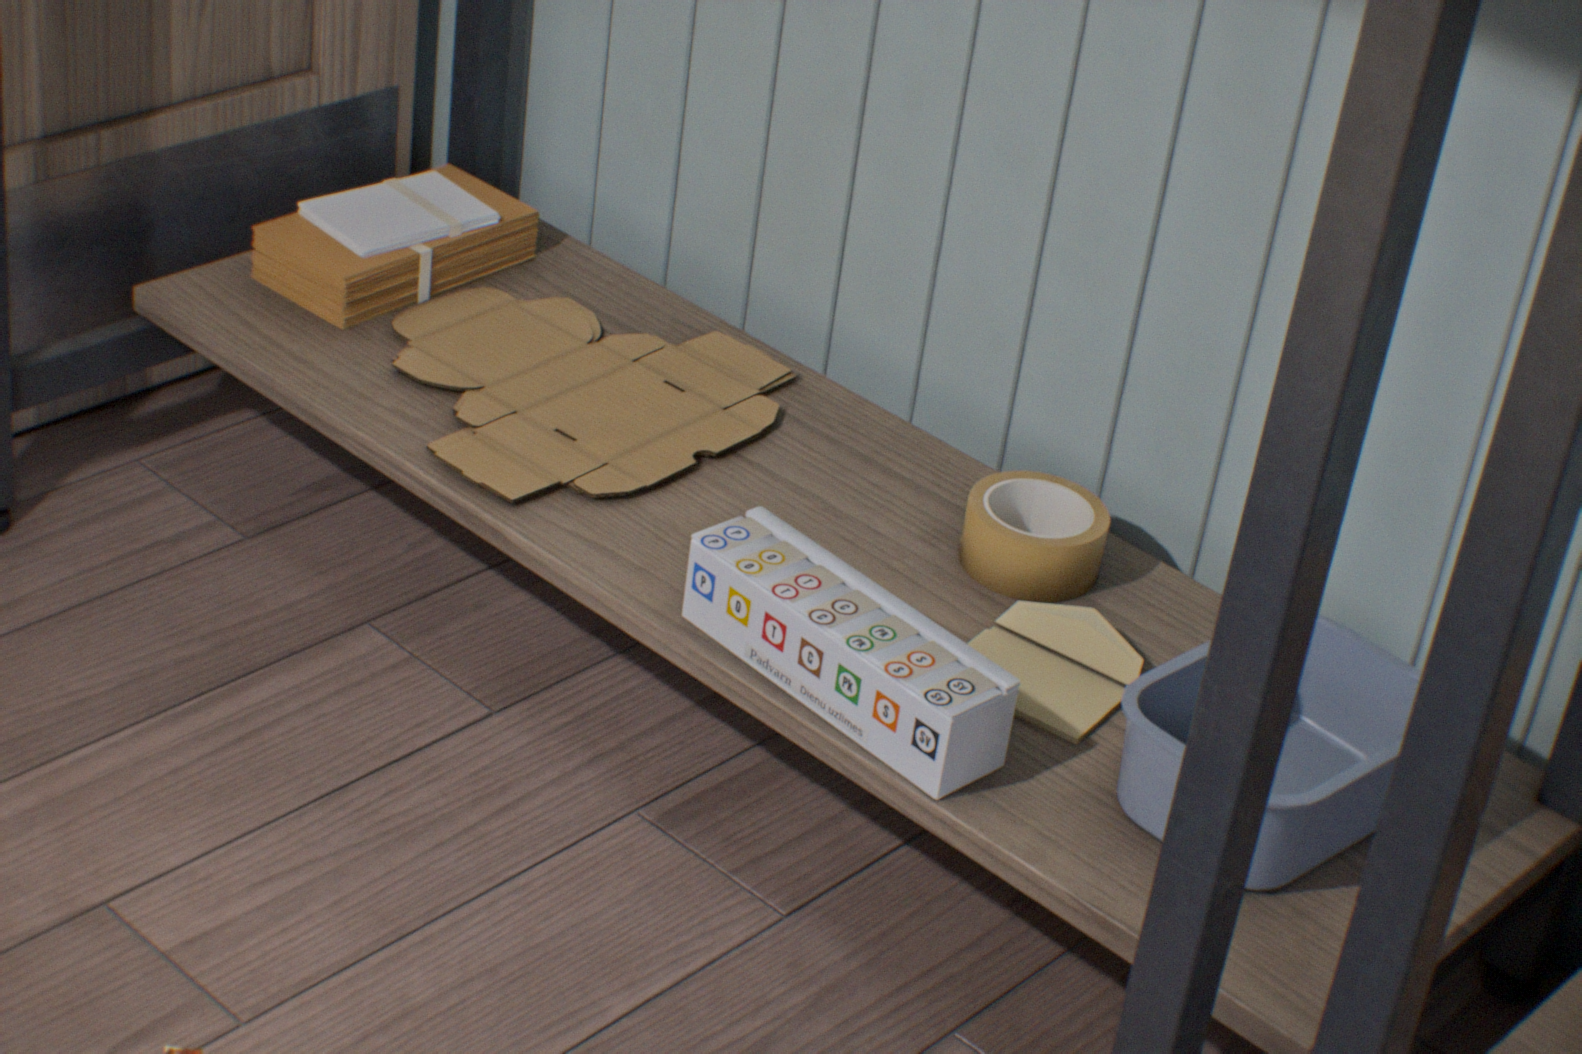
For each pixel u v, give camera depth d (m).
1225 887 1.367
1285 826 1.665
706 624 1.863
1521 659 1.213
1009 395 2.122
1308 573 1.270
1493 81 1.751
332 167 2.405
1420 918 1.274
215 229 2.333
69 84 2.167
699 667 1.852
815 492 2.048
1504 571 1.181
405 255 2.198
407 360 2.124
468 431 2.050
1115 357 2.037
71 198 2.202
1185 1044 1.422
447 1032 1.734
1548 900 1.839
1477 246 1.797
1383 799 1.744
